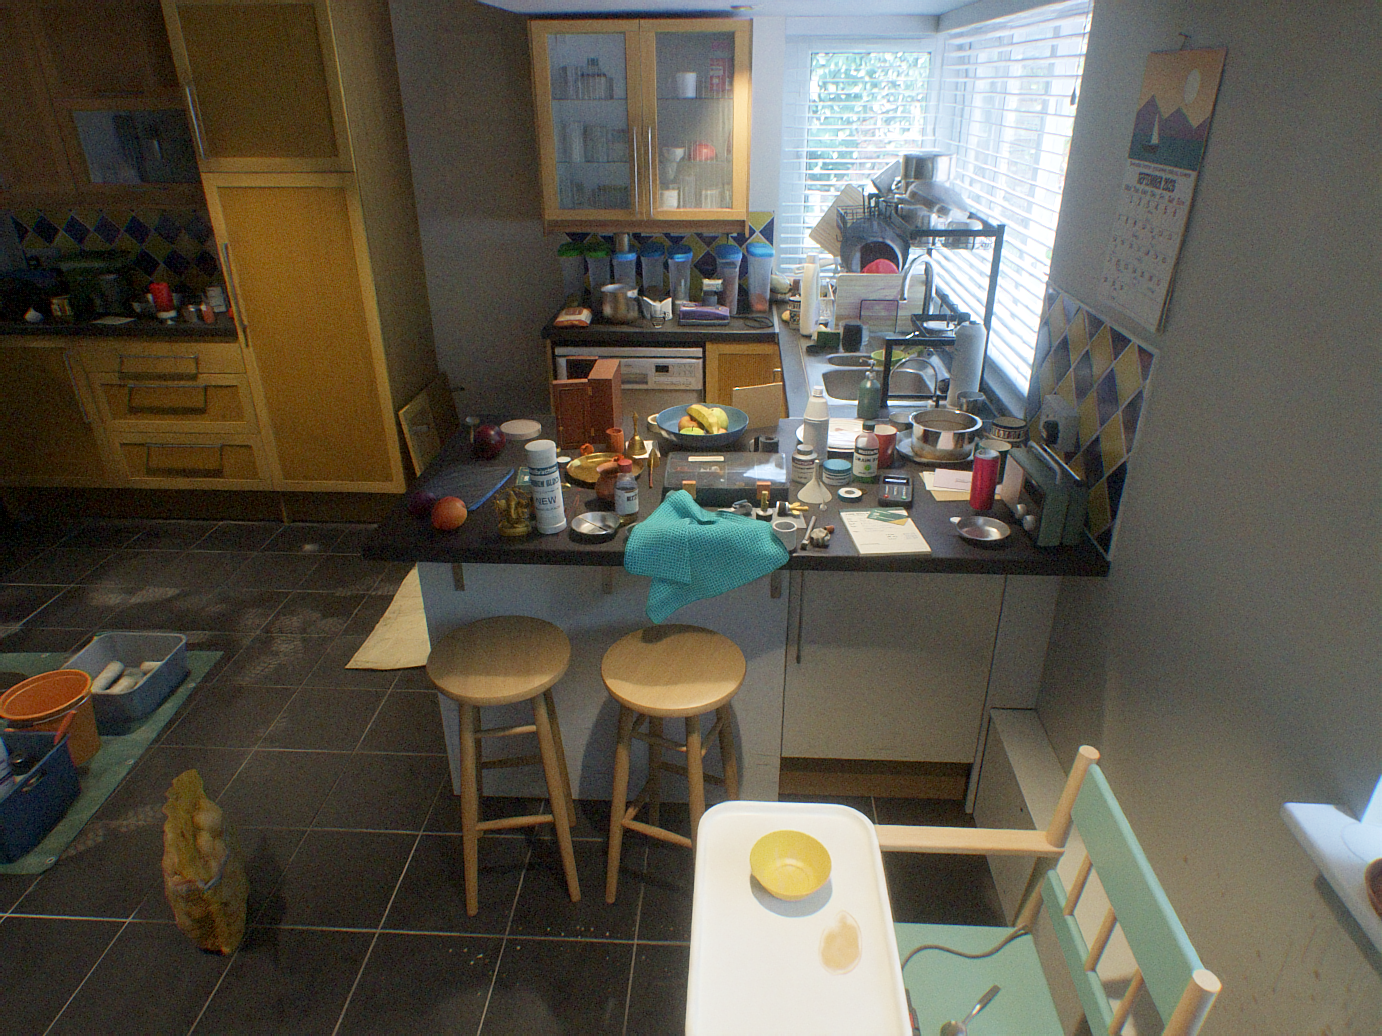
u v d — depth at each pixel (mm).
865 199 3687
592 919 2119
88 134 3635
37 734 2446
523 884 2213
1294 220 1235
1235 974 1344
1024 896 1405
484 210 3944
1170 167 1584
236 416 3793
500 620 2093
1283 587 1244
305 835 2363
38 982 1978
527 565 2146
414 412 3830
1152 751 1623
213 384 3729
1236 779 1351
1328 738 1144
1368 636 1076
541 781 2449
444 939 2072
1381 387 1062
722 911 1226
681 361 3566
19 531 3987
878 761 2418
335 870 2256
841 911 1225
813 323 3394
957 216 2593
